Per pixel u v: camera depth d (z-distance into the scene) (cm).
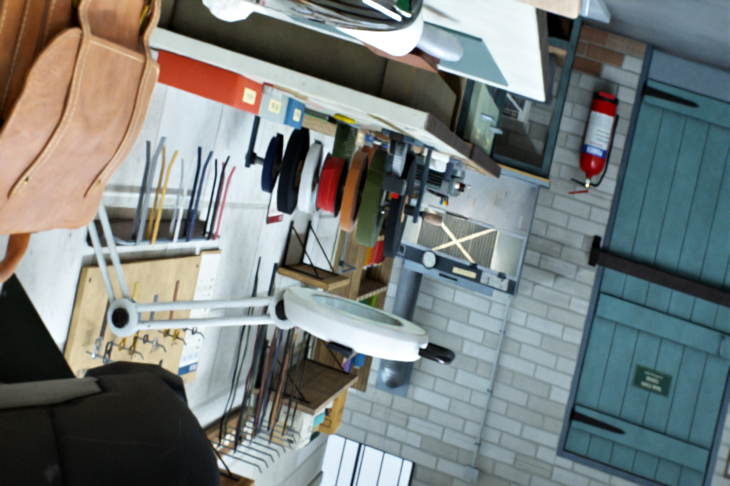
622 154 774.0
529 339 783.1
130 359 274.1
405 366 793.8
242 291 370.9
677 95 768.5
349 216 314.8
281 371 387.2
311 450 569.3
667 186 772.0
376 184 311.1
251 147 323.3
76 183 121.4
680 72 769.8
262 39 229.9
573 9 45.4
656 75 771.9
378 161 313.5
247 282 374.7
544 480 782.8
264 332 356.5
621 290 776.6
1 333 203.8
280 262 414.9
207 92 241.0
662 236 772.7
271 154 318.7
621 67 773.5
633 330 775.9
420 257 730.3
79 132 111.5
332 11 28.2
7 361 203.7
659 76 771.6
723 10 599.3
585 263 777.7
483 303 786.9
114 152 125.5
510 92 747.1
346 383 473.7
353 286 507.8
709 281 769.0
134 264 263.0
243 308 376.9
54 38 100.3
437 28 135.8
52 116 103.8
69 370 202.2
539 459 783.3
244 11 142.2
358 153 317.7
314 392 437.5
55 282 227.0
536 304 782.2
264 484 473.2
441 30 136.3
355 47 227.5
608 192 775.4
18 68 102.4
